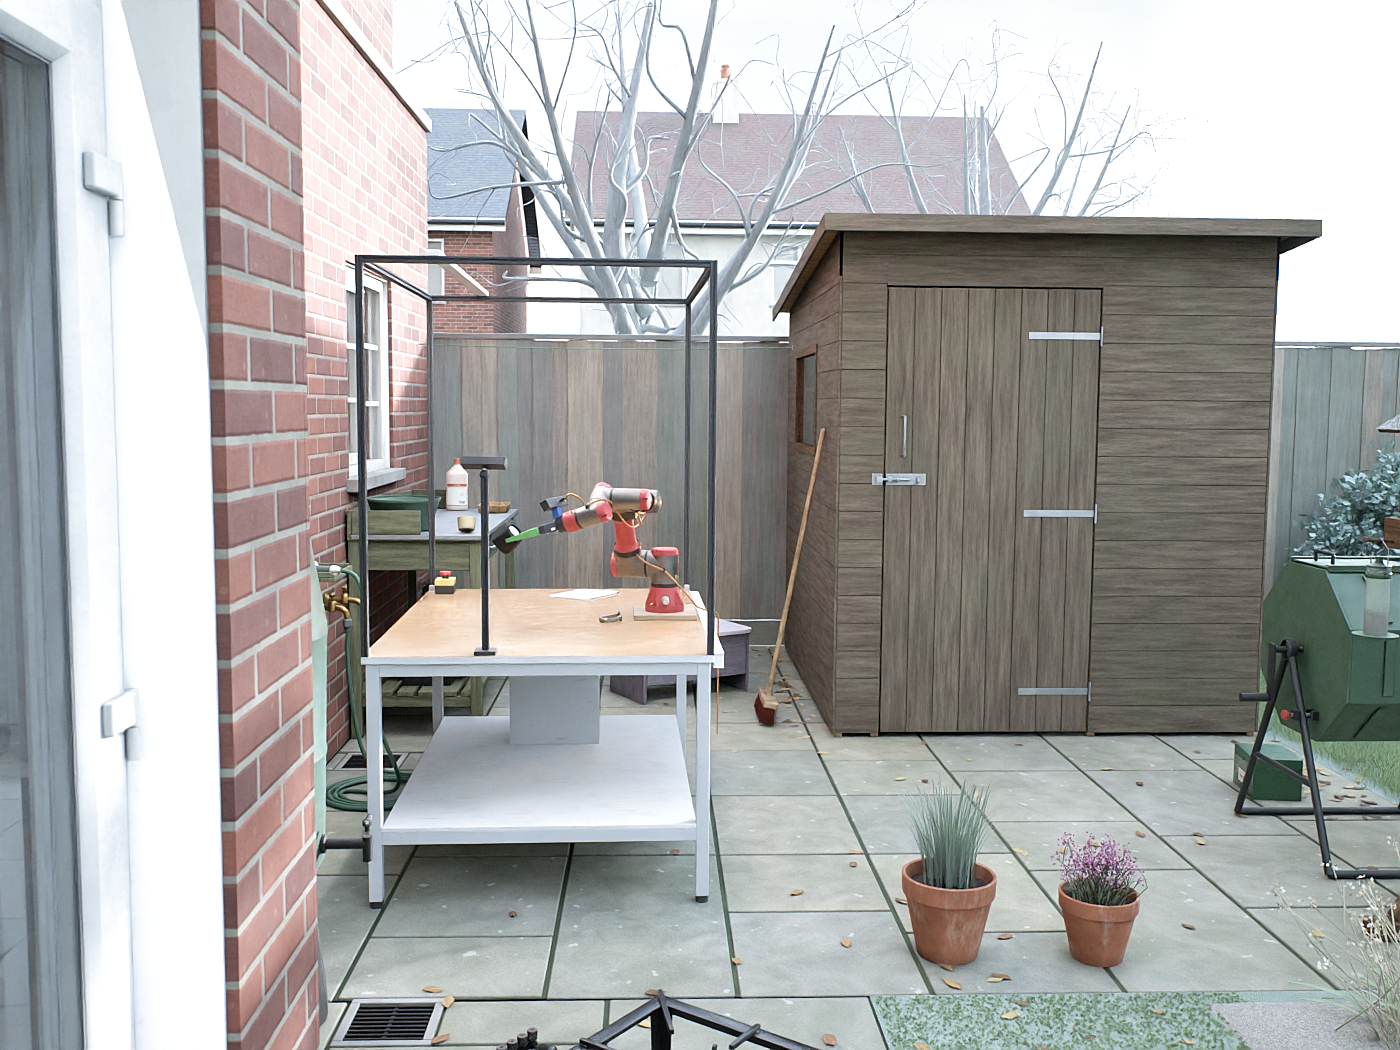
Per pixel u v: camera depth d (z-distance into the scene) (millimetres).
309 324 4676
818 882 3747
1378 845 4103
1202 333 5291
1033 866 3891
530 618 4095
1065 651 5387
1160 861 3942
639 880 3751
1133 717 5425
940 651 5366
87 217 1548
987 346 5261
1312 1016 2835
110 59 1630
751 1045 2789
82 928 1582
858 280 5218
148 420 1671
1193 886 3739
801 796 4568
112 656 1625
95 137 1569
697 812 3562
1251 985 3100
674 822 3575
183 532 1686
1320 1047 2712
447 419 7251
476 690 5304
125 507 1680
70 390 1524
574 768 4097
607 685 6355
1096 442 5331
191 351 1666
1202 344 5300
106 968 1611
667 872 3817
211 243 1662
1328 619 3894
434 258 3375
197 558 1689
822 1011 2948
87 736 1566
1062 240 5235
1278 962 3230
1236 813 4402
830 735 5421
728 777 4795
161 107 1637
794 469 6838
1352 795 4619
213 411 1681
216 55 1643
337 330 5091
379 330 6093
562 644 3657
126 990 1673
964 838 3198
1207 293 5278
